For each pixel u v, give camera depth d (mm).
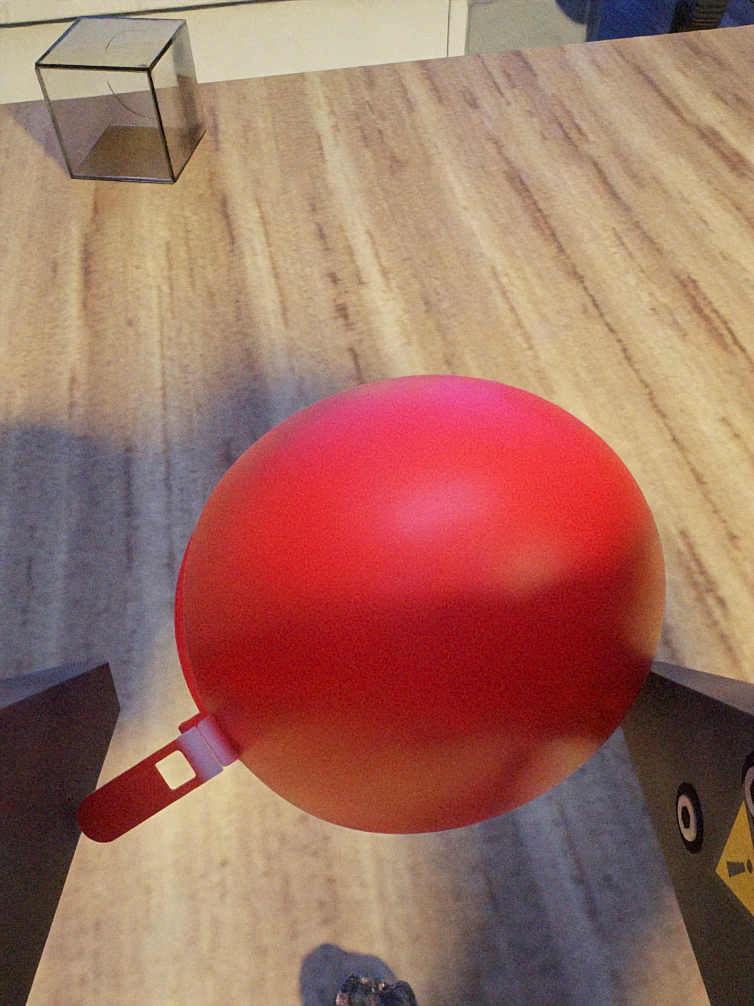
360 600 90
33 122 631
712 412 410
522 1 1843
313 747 98
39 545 369
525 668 88
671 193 541
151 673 326
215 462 398
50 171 583
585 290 477
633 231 514
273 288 487
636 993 251
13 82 834
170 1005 253
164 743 307
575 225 520
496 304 471
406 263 499
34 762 98
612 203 535
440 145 591
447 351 446
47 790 102
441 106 629
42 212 548
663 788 112
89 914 270
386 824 108
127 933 266
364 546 91
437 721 90
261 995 254
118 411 423
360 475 94
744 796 87
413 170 569
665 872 273
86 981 258
